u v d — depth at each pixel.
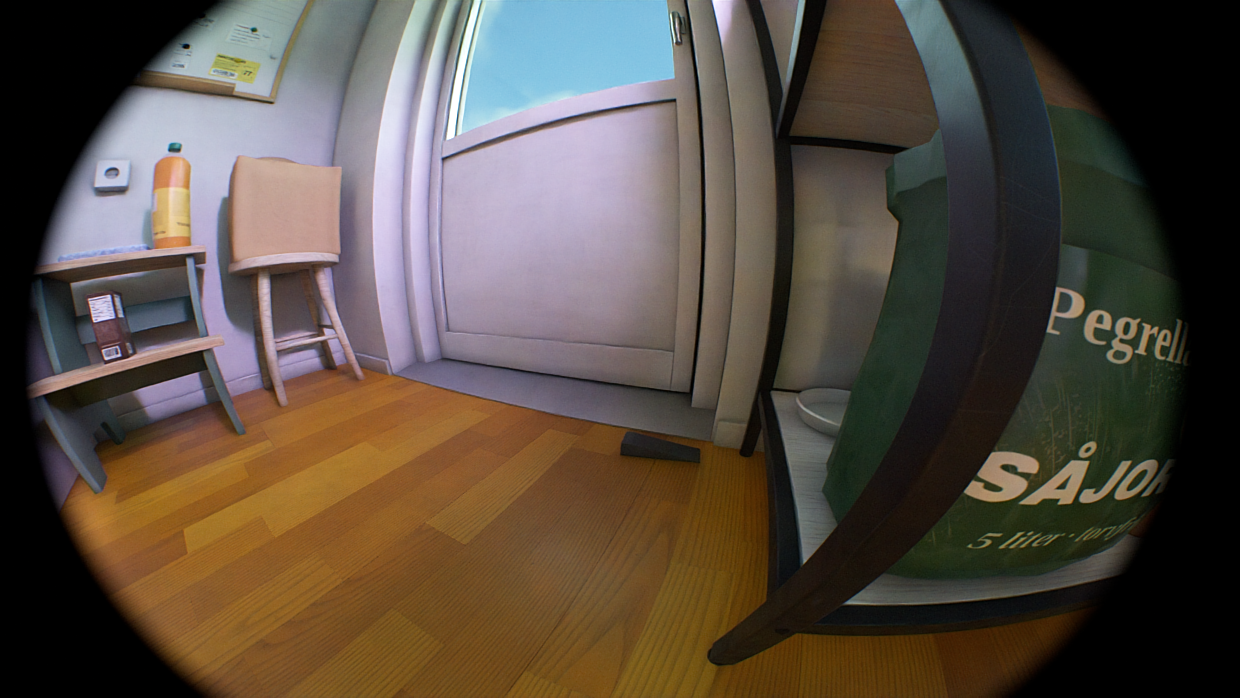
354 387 0.676
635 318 0.630
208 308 0.443
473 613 0.168
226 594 0.090
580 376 0.717
